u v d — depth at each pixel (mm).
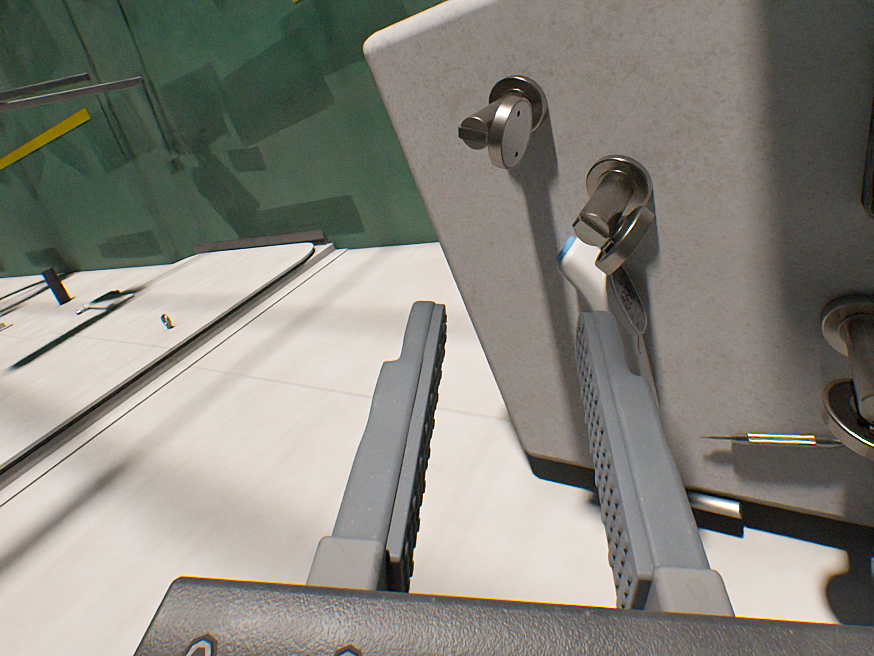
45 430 968
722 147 321
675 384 403
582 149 370
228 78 1556
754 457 391
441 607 73
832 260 312
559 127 373
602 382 128
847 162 289
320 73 1346
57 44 2049
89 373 1179
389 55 428
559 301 432
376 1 1168
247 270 1560
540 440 510
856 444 262
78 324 1637
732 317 359
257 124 1566
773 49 288
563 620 72
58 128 2347
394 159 1323
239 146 1659
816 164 298
